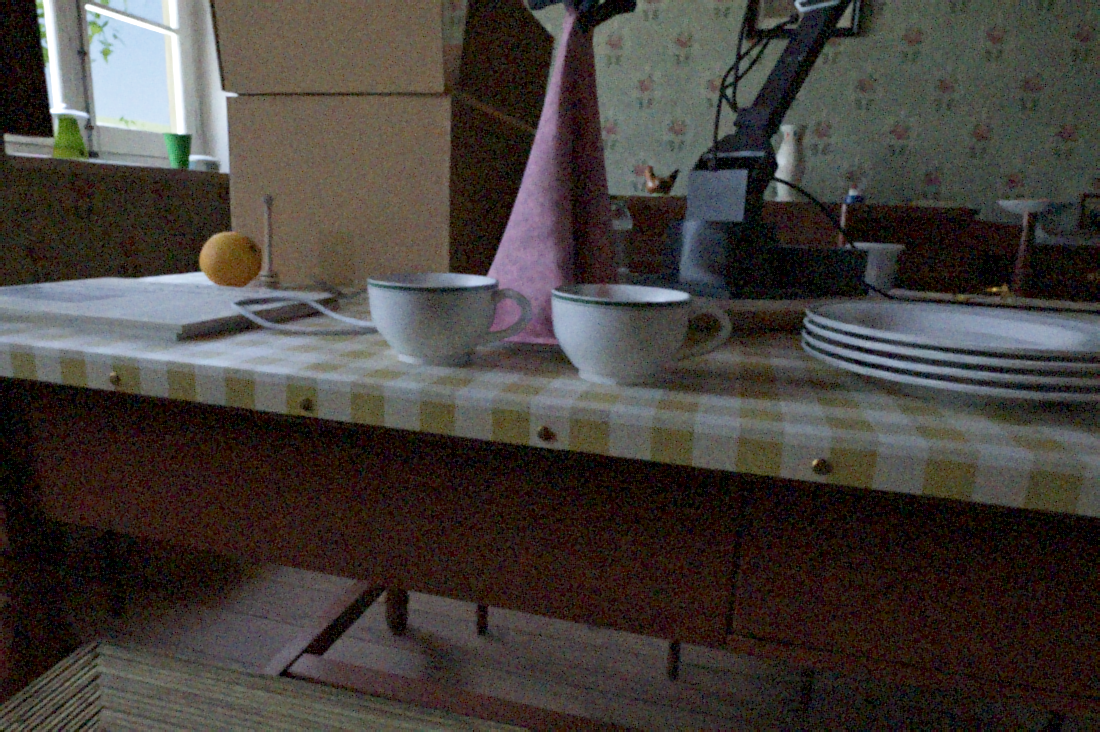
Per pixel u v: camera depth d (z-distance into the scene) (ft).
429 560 1.619
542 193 1.739
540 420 1.277
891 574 1.332
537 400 1.279
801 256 2.696
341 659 4.405
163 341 1.667
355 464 1.622
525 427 1.287
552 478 1.493
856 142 8.315
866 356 1.348
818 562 1.366
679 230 2.634
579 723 3.143
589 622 1.538
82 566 5.373
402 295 1.441
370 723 1.856
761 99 2.746
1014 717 4.081
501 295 1.521
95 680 1.985
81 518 1.900
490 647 4.591
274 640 4.568
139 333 1.707
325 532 1.684
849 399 1.373
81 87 7.076
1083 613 1.252
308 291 2.709
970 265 6.686
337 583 5.293
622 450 1.245
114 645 2.136
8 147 6.499
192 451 1.747
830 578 1.366
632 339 1.337
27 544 2.037
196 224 7.119
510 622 4.880
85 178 5.861
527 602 1.570
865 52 8.102
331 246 2.868
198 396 1.479
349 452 1.620
